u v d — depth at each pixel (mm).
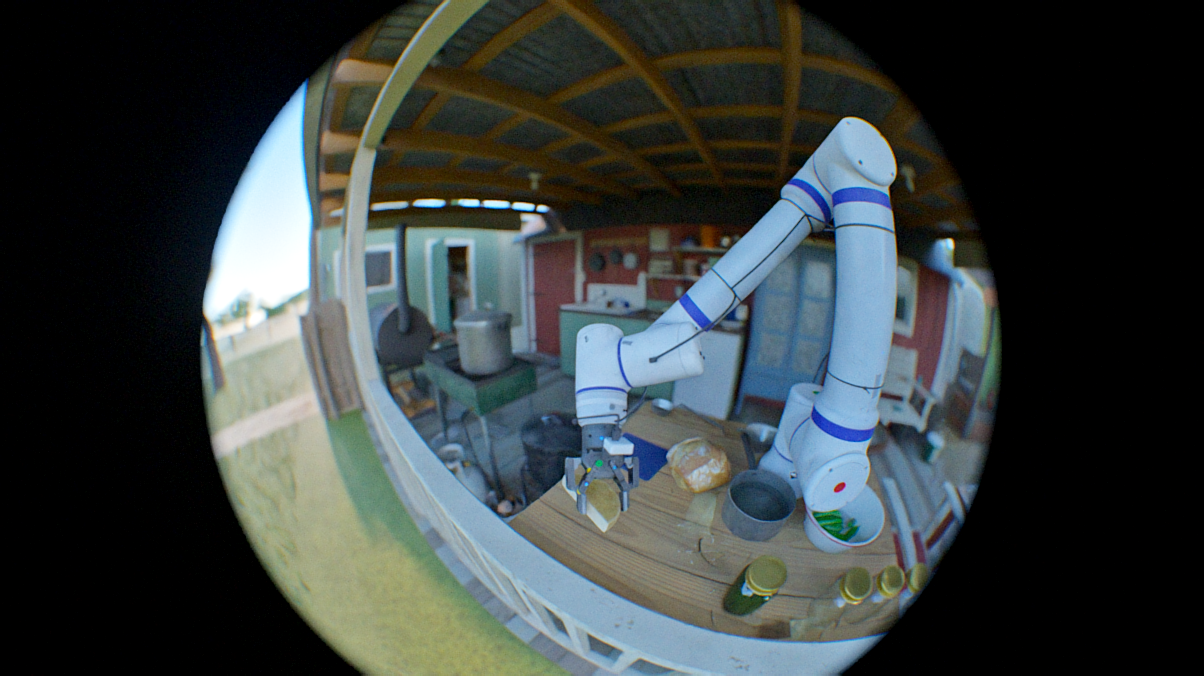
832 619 145
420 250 3818
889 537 236
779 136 1082
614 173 2498
